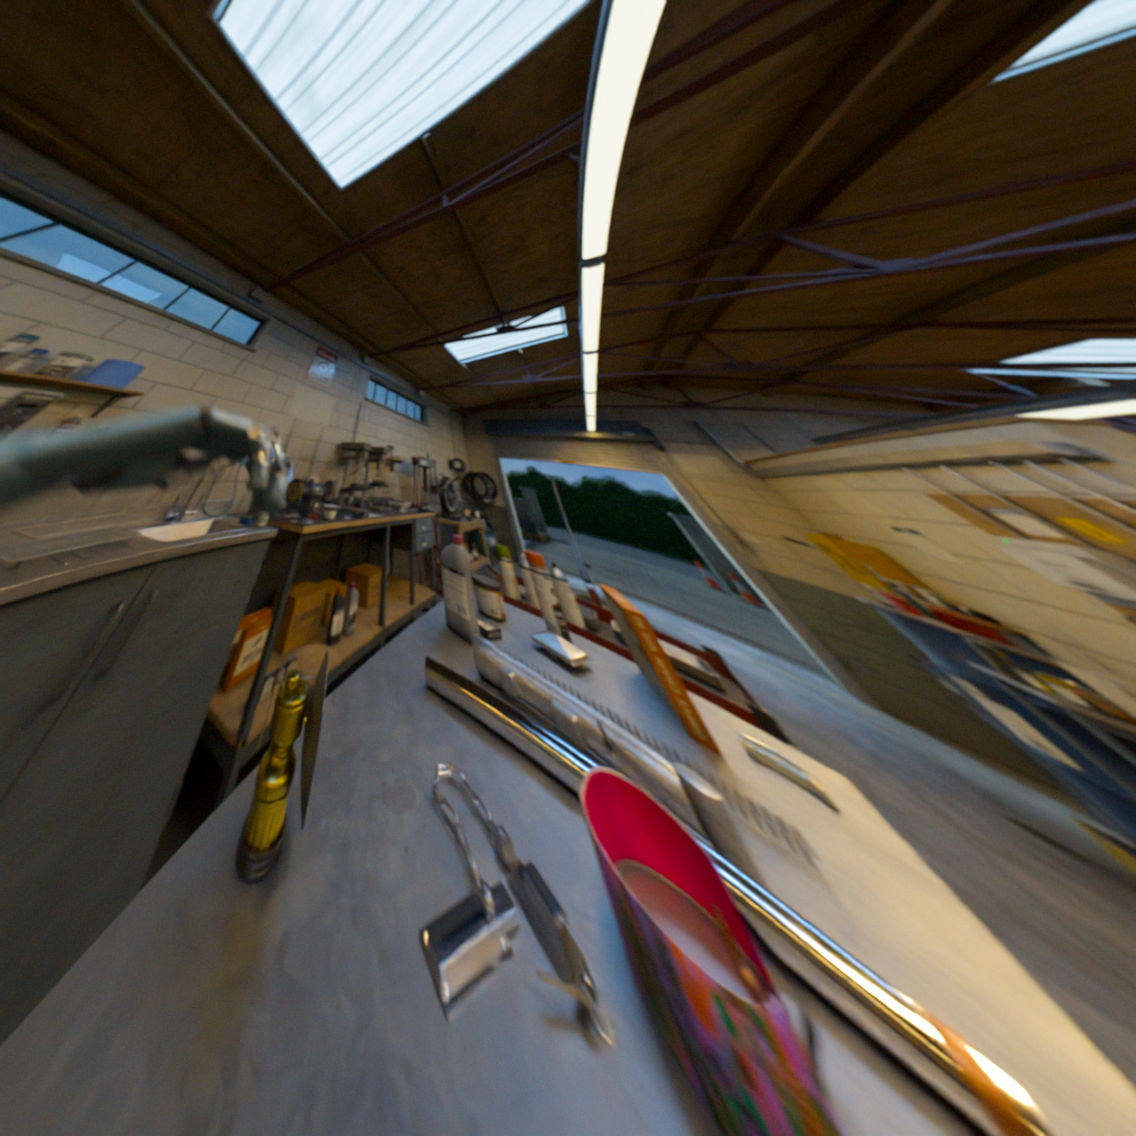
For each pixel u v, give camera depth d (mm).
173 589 1232
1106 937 2168
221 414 215
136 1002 371
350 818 470
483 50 1545
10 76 1577
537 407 5782
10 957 995
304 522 1791
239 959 386
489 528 5363
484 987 396
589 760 563
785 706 3056
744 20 1356
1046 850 2605
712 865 483
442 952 403
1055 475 2196
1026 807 2985
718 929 487
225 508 1901
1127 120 2004
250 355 2446
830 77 1806
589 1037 394
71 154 1721
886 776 2665
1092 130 2033
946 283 2878
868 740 3029
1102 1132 489
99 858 1086
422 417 5456
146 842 1154
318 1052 358
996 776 3260
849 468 3209
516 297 3211
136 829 1138
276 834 438
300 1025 366
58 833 1033
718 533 4429
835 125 2003
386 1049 364
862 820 720
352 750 537
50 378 1322
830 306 3252
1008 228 2464
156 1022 364
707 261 2813
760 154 2077
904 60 1811
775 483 4392
